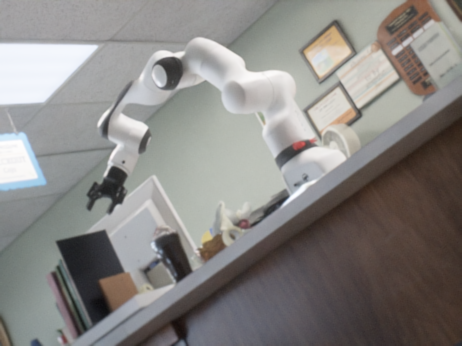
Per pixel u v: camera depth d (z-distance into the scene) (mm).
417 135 2193
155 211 3271
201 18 5149
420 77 4847
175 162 5941
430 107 2086
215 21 5278
